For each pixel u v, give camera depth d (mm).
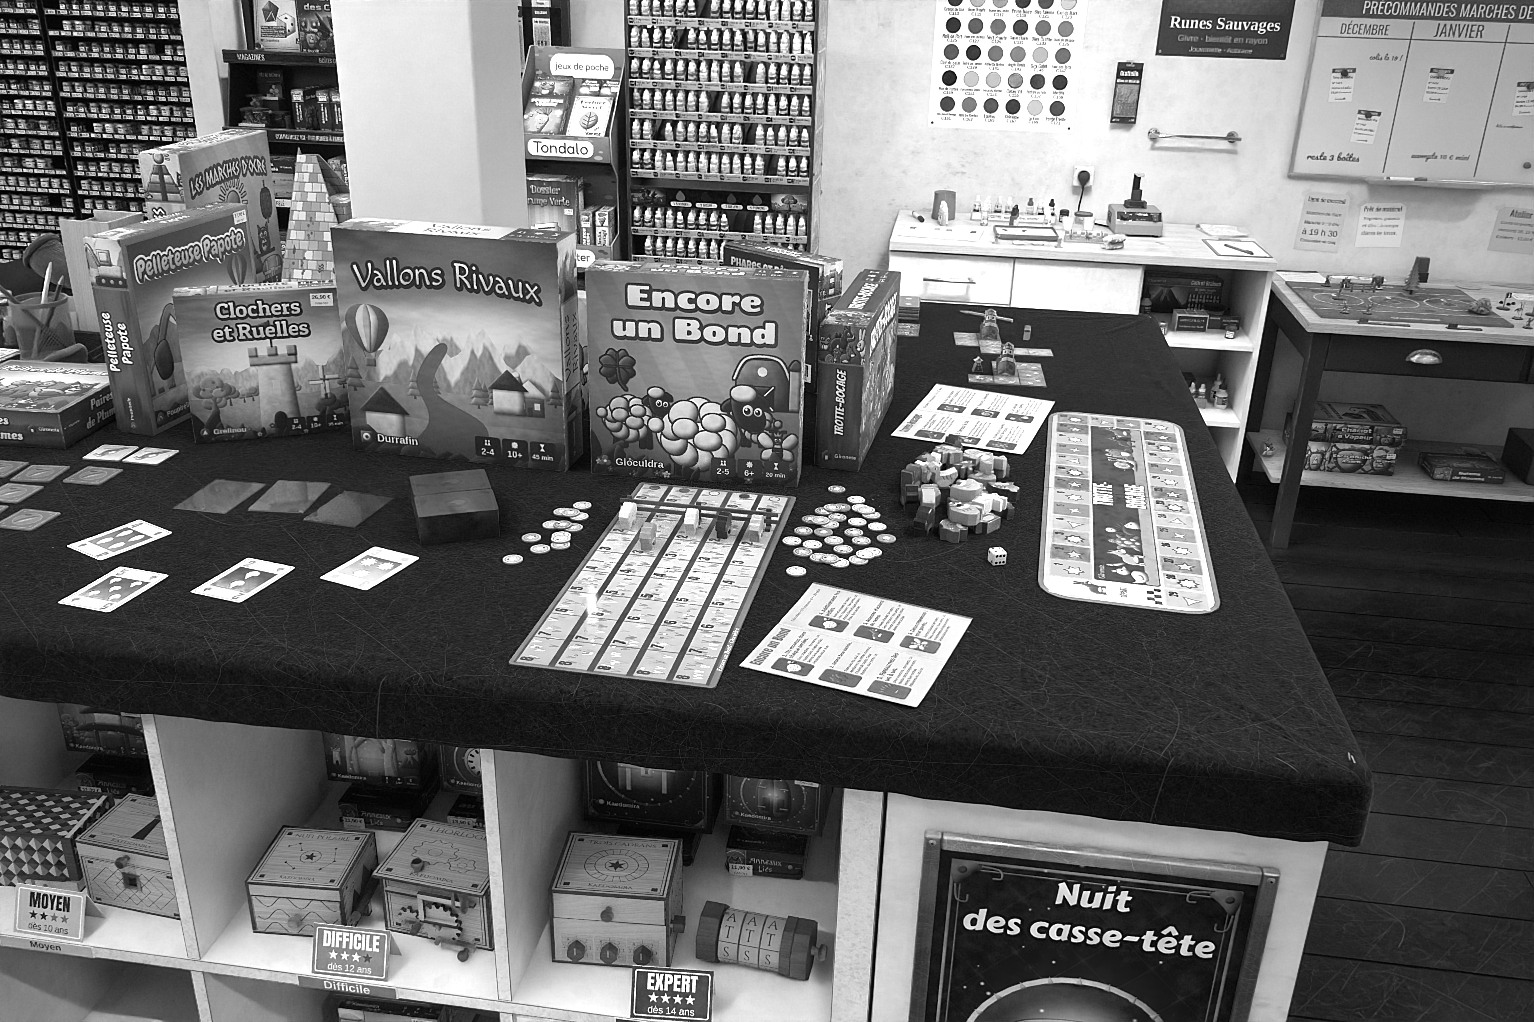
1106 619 1335
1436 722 3284
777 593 1370
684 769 1189
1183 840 1168
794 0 4454
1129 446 1797
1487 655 3609
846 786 1169
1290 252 4534
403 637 1266
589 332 1589
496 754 1250
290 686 1220
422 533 1450
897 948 1264
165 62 5104
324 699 1220
